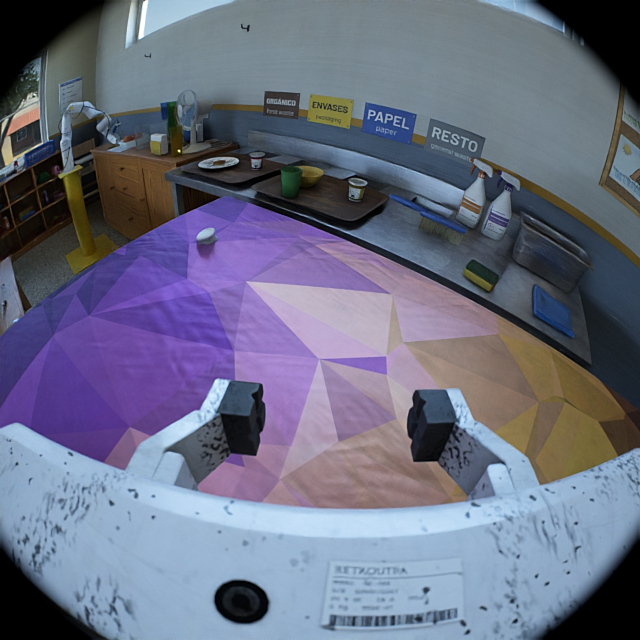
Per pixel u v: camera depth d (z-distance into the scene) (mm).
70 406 390
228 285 644
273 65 1179
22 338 461
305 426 439
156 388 450
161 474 57
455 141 1002
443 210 1162
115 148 1741
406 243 875
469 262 788
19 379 392
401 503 362
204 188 1115
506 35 558
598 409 476
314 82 1153
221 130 1626
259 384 91
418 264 801
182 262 691
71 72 1612
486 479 58
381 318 617
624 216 674
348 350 550
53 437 342
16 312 1073
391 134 1140
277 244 774
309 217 926
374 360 540
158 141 1405
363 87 1060
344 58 1000
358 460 407
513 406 485
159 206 1687
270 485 369
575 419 460
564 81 542
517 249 879
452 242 922
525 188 937
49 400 385
